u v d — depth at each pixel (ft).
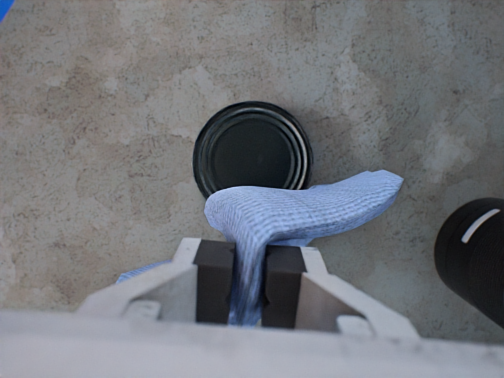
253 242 0.274
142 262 0.902
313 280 0.246
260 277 0.277
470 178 0.905
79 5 0.803
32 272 0.894
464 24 0.845
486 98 0.875
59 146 0.849
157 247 0.898
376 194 0.382
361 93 0.860
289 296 0.264
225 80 0.842
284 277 0.259
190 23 0.819
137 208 0.880
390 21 0.837
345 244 0.918
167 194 0.878
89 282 0.904
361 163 0.887
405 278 0.940
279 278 0.260
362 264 0.928
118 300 0.198
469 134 0.887
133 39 0.819
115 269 0.902
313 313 0.248
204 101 0.847
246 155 0.776
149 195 0.877
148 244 0.896
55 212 0.873
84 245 0.889
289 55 0.839
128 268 0.903
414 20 0.839
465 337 0.974
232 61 0.836
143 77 0.833
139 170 0.866
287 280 0.260
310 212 0.322
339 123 0.869
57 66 0.821
